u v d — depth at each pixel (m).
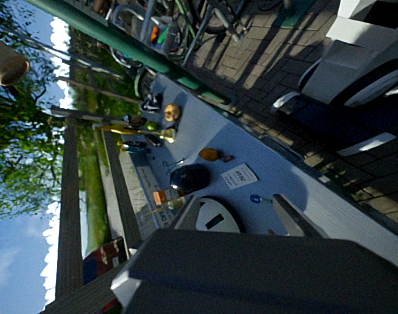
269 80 0.994
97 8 0.598
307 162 0.841
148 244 0.058
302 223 0.070
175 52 1.921
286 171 0.223
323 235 0.060
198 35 1.000
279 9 0.912
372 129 0.544
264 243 0.051
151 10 0.776
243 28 1.084
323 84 0.335
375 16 0.222
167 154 0.524
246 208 0.279
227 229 0.253
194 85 0.900
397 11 0.202
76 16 0.446
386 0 0.202
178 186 0.305
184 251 0.052
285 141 0.928
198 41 1.138
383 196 0.633
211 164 0.350
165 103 0.524
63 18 0.446
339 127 0.609
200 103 0.374
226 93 1.283
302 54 0.844
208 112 0.352
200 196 0.386
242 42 1.145
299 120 0.719
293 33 0.875
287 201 0.095
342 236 0.177
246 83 1.129
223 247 0.052
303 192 0.207
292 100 0.723
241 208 0.288
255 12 1.056
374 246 0.158
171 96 0.489
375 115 0.547
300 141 0.865
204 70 1.496
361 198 0.683
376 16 0.221
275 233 0.238
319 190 0.193
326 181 0.584
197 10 0.993
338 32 0.239
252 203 0.269
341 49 0.284
